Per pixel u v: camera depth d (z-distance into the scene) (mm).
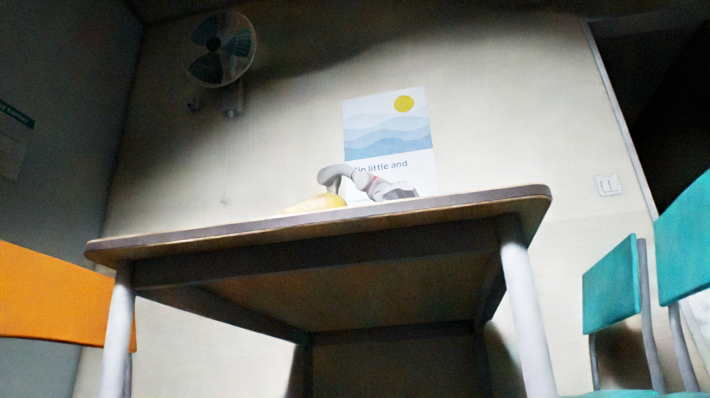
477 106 2011
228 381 1744
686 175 3366
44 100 1913
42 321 968
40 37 1935
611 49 3164
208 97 2388
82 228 2049
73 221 1999
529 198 591
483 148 1920
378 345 1679
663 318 1509
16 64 1802
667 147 3585
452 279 992
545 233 1717
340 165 1507
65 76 2050
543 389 532
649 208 1662
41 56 1926
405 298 1164
